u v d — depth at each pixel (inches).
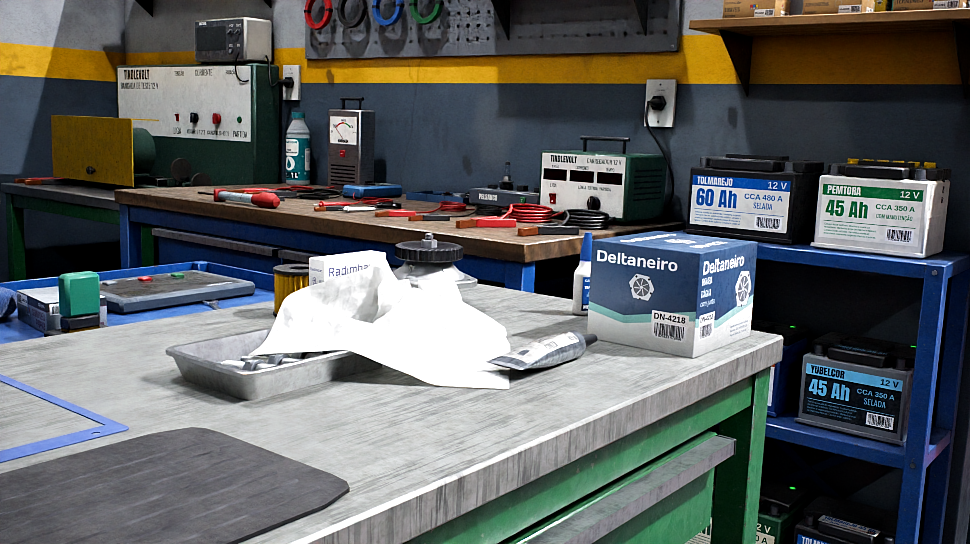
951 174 78.61
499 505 29.56
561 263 92.87
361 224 83.59
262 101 127.64
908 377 72.85
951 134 78.31
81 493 24.11
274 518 23.02
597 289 43.85
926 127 79.46
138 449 27.37
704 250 41.40
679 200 94.41
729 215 80.58
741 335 45.26
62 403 31.69
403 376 36.66
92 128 127.33
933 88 78.82
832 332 82.47
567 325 47.10
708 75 91.17
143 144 136.73
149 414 30.97
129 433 29.08
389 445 28.84
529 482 30.78
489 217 84.78
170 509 23.32
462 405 33.18
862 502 85.95
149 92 141.74
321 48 123.88
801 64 85.48
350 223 84.46
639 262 42.32
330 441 29.01
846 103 83.35
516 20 103.95
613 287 43.30
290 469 26.27
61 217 148.86
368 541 23.99
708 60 91.02
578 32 99.14
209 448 27.56
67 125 131.37
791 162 77.54
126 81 145.33
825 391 76.89
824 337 80.32
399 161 117.91
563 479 32.48
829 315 86.15
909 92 80.02
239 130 129.14
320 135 126.52
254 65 126.05
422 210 96.51
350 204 99.13
